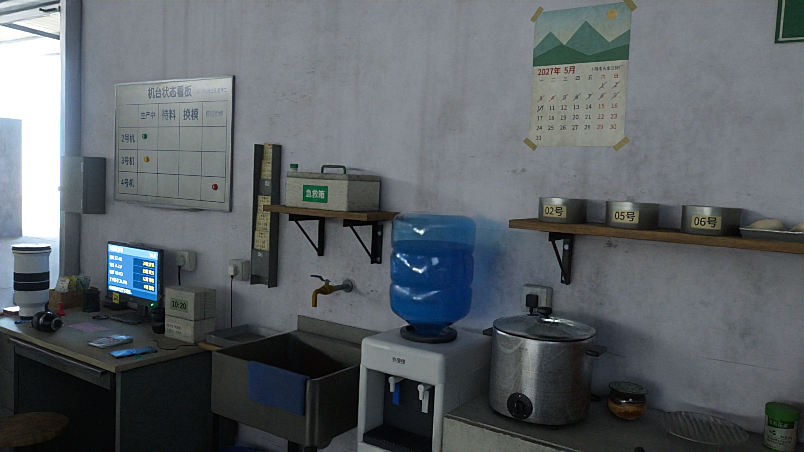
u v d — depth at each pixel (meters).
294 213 2.329
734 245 1.529
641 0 1.837
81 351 2.490
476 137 2.150
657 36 1.817
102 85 3.369
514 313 2.098
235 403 2.194
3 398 2.848
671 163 1.809
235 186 2.825
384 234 2.381
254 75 2.731
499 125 2.102
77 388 3.028
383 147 2.367
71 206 3.363
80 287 3.282
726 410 1.755
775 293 1.679
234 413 2.199
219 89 2.840
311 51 2.545
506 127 2.088
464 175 2.182
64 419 2.543
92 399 3.095
